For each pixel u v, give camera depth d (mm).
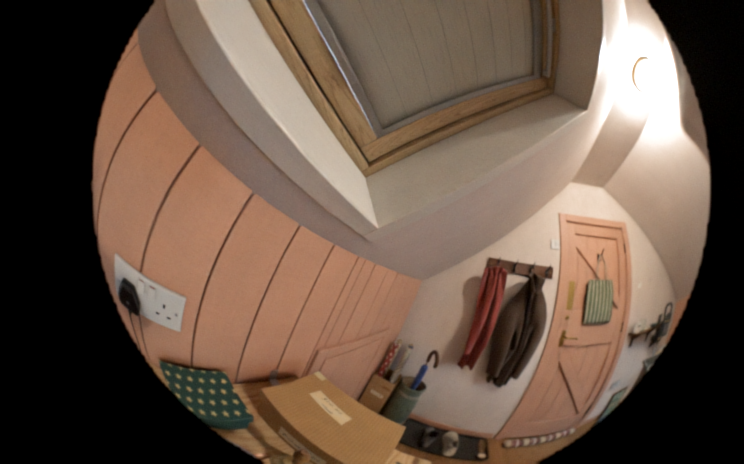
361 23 231
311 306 309
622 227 585
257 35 120
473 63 362
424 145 486
